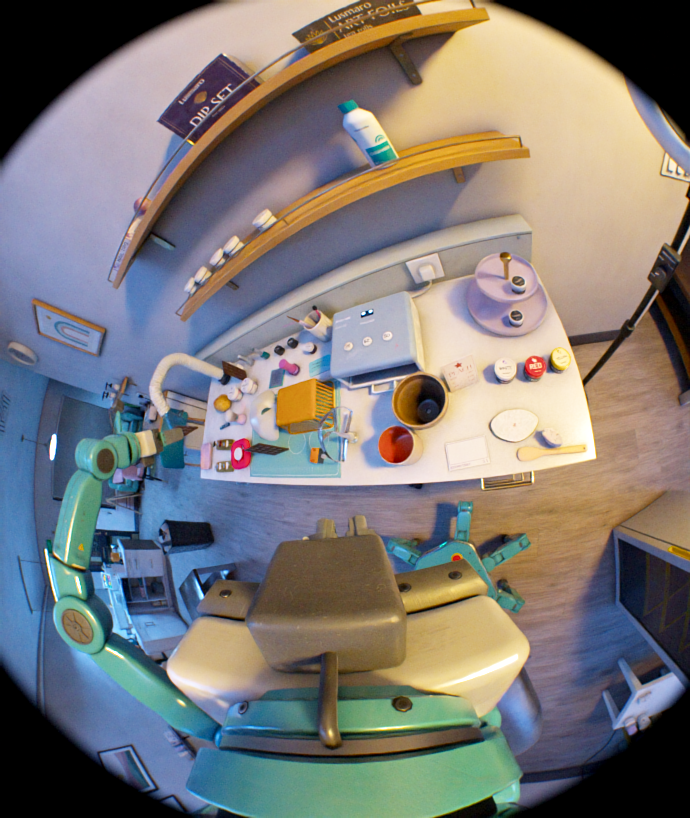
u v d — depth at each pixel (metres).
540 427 0.412
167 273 0.551
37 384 1.598
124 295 0.569
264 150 0.276
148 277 0.538
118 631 1.480
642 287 0.402
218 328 0.889
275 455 0.758
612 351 0.433
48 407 2.182
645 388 0.651
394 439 0.569
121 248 0.320
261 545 1.703
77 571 0.138
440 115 0.195
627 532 0.505
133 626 1.482
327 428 0.664
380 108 0.198
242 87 0.096
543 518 0.877
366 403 0.635
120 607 1.787
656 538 0.308
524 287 0.373
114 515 3.258
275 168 0.326
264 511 1.758
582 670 0.365
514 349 0.471
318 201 0.358
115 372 1.104
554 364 0.391
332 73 0.117
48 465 2.046
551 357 0.395
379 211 0.460
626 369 0.738
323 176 0.362
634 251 0.294
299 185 0.380
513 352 0.471
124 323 0.712
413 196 0.410
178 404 1.538
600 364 0.523
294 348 0.829
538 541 0.857
